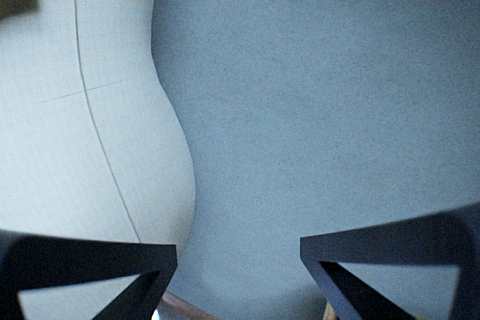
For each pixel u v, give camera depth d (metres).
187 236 0.325
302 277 0.539
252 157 0.444
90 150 0.171
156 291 0.073
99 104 0.174
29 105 0.131
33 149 0.139
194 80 0.421
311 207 0.437
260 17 0.320
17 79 0.120
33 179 0.141
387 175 0.345
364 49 0.282
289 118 0.378
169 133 0.259
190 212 0.313
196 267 0.737
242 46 0.354
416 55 0.254
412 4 0.227
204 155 0.494
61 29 0.127
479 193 0.281
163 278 0.080
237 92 0.396
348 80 0.311
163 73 0.443
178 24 0.380
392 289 0.438
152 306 0.069
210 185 0.526
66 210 0.161
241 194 0.498
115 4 0.154
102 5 0.144
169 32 0.395
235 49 0.361
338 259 0.067
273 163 0.430
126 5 0.165
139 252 0.065
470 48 0.215
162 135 0.244
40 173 0.144
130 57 0.194
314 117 0.359
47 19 0.116
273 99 0.374
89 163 0.171
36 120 0.137
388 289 0.443
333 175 0.388
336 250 0.068
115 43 0.171
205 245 0.649
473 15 0.195
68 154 0.158
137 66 0.207
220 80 0.399
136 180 0.210
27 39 0.113
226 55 0.372
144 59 0.220
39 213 0.147
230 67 0.380
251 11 0.321
